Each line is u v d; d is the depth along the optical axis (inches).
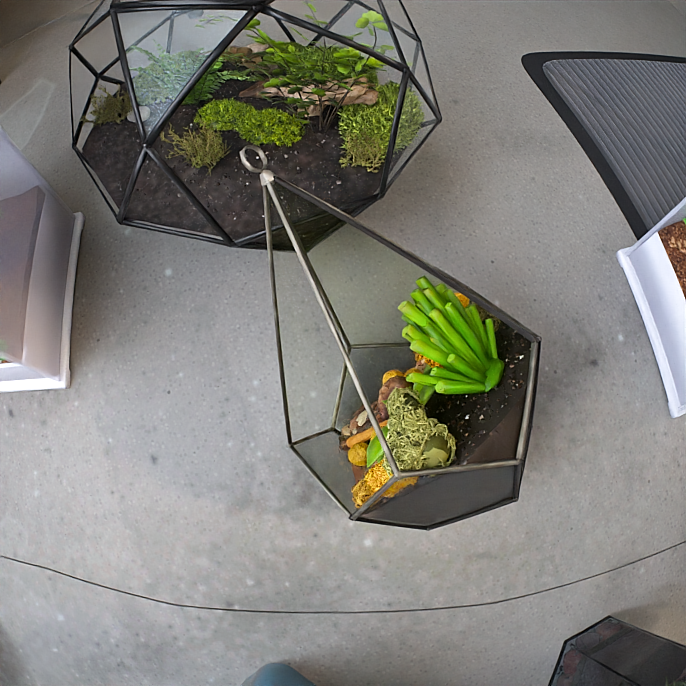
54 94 21.96
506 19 24.02
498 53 22.89
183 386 17.60
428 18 23.59
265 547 16.09
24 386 16.96
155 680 14.31
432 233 19.44
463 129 21.05
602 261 19.36
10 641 14.12
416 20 23.48
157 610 15.22
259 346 18.06
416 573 15.91
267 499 16.57
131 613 15.11
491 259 19.20
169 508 16.36
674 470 16.84
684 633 14.59
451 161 20.48
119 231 19.32
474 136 20.95
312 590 15.69
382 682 14.64
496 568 15.93
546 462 17.02
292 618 15.37
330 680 14.65
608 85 22.33
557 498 16.64
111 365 17.74
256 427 17.26
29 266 15.52
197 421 17.26
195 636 15.00
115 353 17.88
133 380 17.61
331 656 14.96
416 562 16.02
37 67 22.87
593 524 16.32
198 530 16.18
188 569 15.75
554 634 15.07
